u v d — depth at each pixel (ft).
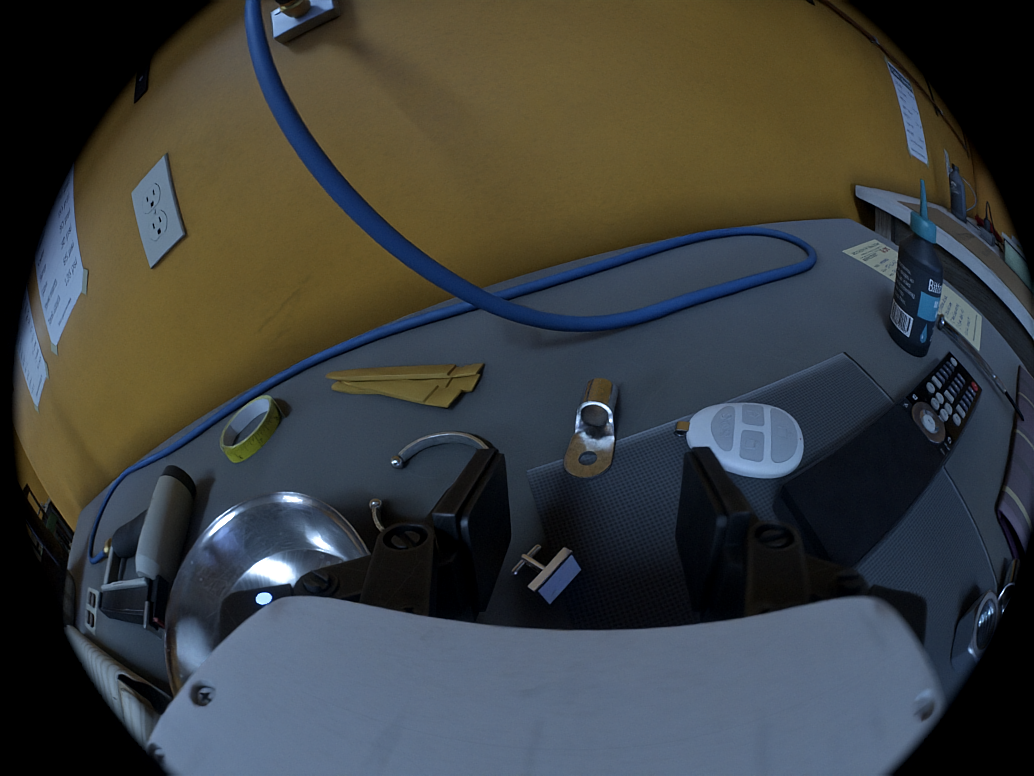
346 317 1.140
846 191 1.193
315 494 0.657
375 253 1.047
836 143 1.011
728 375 0.649
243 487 0.722
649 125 0.964
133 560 0.579
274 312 1.046
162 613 0.379
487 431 0.684
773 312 0.761
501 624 0.424
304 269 1.002
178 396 1.059
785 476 0.467
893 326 0.572
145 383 0.955
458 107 0.833
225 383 1.117
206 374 1.066
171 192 0.610
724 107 0.926
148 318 0.830
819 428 0.503
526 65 0.779
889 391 0.499
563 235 1.161
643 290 0.936
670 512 0.485
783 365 0.631
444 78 0.759
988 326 0.448
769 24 0.592
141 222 0.594
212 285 0.900
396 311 1.178
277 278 0.985
